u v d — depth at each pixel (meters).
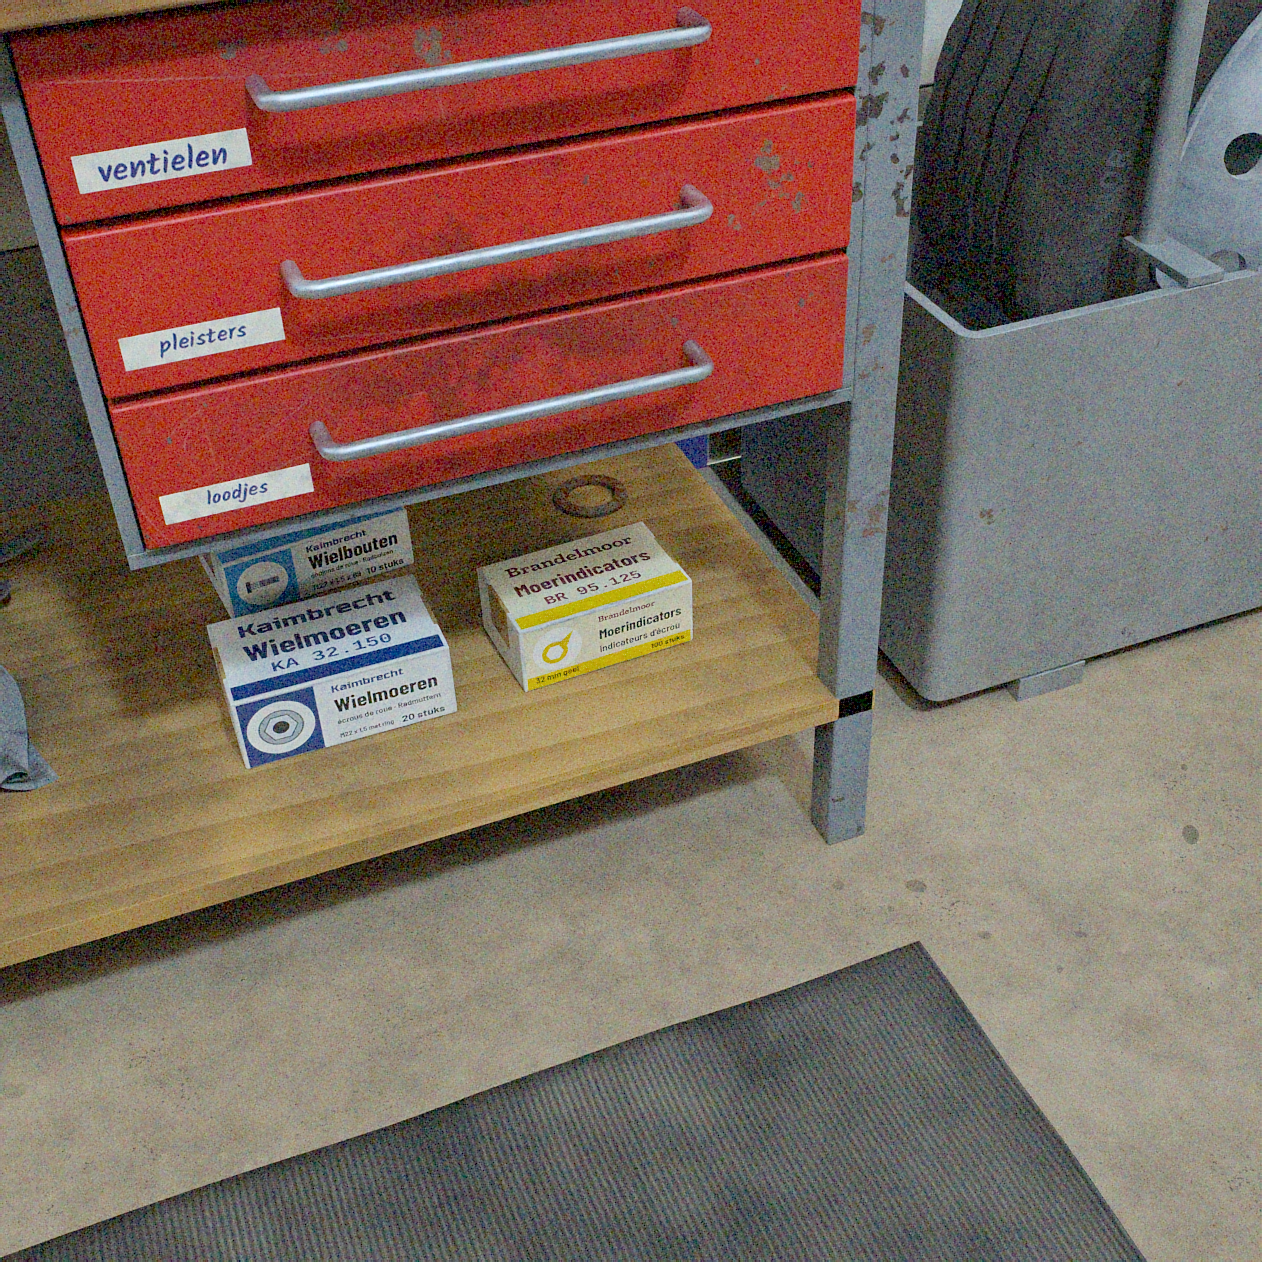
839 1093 1.300
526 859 1.526
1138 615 1.676
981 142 1.530
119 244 0.942
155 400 1.008
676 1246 1.197
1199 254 1.592
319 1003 1.397
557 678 1.440
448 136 0.979
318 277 0.999
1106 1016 1.355
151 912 1.257
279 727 1.351
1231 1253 1.180
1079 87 1.424
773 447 1.848
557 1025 1.368
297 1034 1.371
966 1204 1.216
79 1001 1.408
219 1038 1.370
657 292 1.104
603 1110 1.295
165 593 1.577
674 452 1.755
